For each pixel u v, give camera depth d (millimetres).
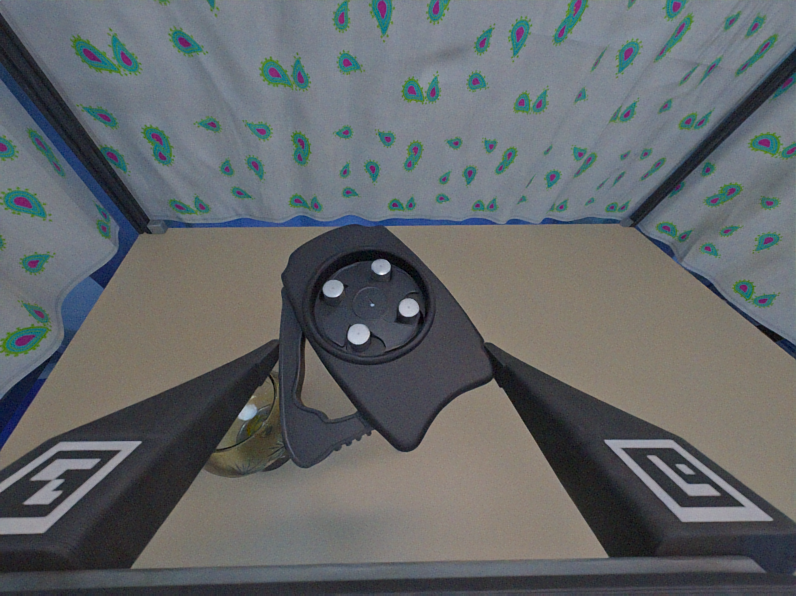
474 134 464
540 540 260
